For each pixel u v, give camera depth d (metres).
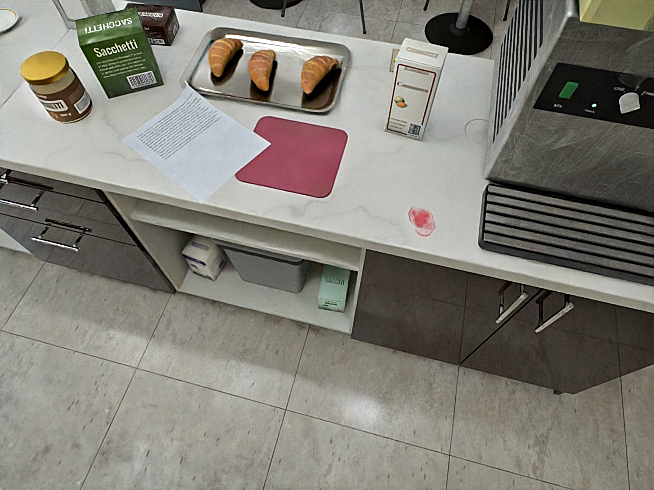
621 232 0.839
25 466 1.491
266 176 0.949
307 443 1.525
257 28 1.214
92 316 1.760
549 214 0.896
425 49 0.858
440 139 1.006
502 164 0.855
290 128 1.020
